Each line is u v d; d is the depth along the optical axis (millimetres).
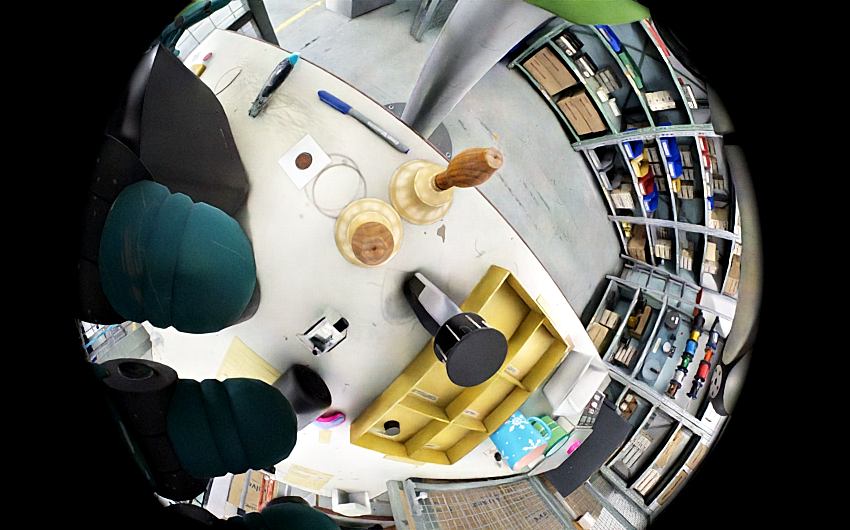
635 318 1292
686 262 945
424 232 266
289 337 246
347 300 258
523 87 1151
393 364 291
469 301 285
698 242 808
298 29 667
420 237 266
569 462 526
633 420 897
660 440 471
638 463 515
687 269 1002
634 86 451
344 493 336
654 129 548
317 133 209
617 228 1731
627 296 1722
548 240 1436
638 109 705
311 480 310
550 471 560
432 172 196
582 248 1573
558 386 370
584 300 1723
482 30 206
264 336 237
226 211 148
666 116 489
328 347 217
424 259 273
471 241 284
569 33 543
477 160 109
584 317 1784
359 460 322
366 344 275
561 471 519
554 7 83
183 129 66
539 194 1342
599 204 1563
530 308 331
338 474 322
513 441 313
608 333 1516
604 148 1272
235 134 175
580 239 1546
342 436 299
